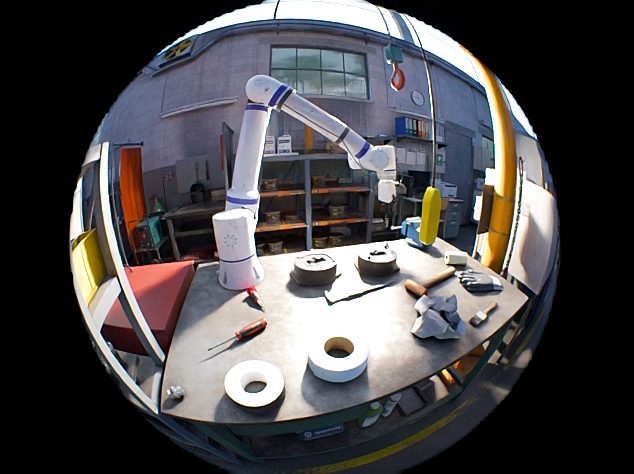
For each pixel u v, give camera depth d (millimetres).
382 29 2488
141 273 874
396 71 545
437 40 2624
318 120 780
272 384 425
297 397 433
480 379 1041
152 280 825
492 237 986
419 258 1082
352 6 2034
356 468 632
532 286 862
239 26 1915
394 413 869
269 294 838
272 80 685
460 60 2936
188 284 905
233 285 856
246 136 866
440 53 2840
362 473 571
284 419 371
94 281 291
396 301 772
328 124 790
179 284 813
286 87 708
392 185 1059
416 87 3036
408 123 2987
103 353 194
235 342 597
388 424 806
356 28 2350
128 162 2024
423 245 1160
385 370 495
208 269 1015
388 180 1061
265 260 1105
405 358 524
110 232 349
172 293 749
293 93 734
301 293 845
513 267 1078
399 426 776
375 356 546
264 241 3119
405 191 3156
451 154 3708
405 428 880
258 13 1883
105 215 323
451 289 804
